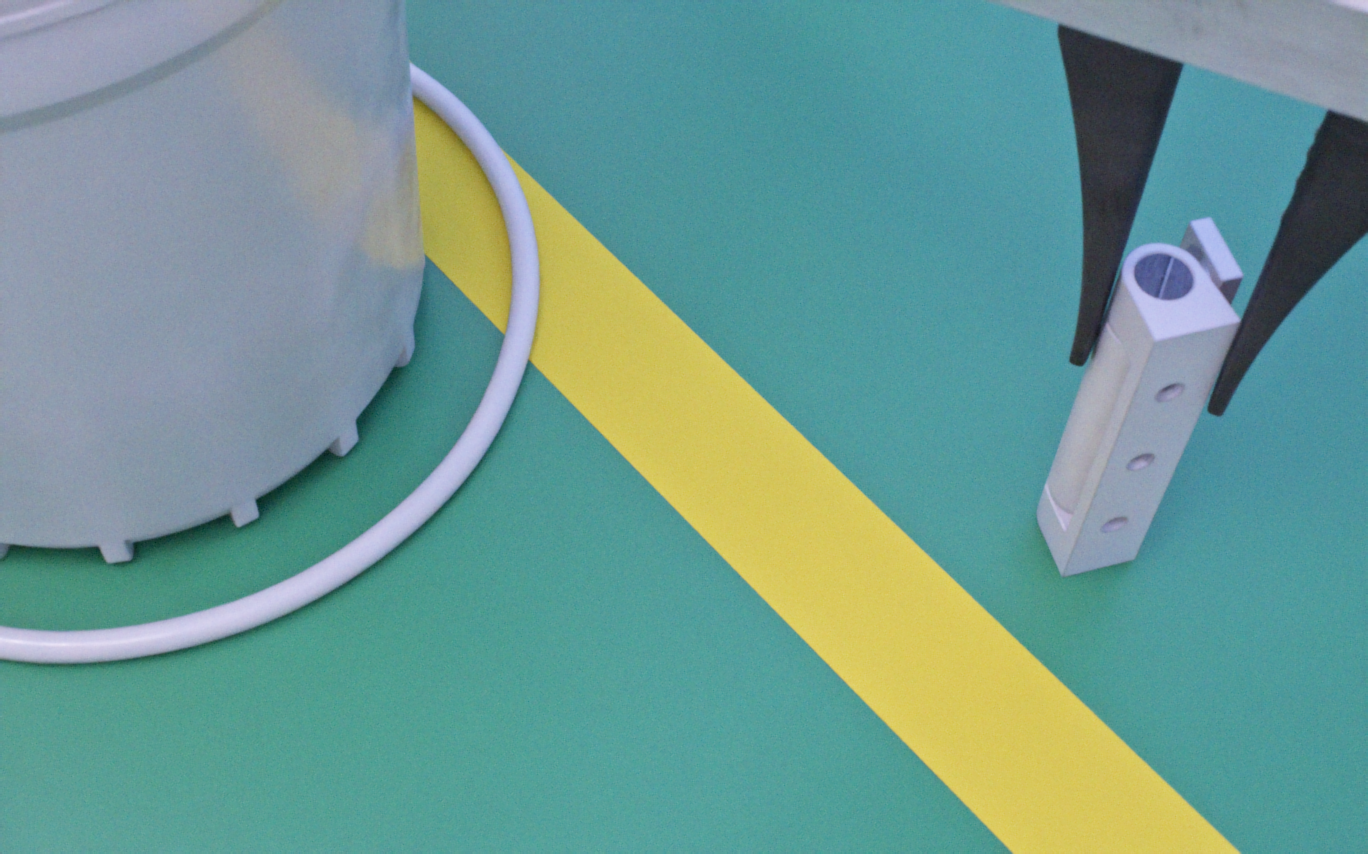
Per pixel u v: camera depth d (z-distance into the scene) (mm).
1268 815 440
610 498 482
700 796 438
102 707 445
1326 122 346
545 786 438
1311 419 504
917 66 572
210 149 364
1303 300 527
